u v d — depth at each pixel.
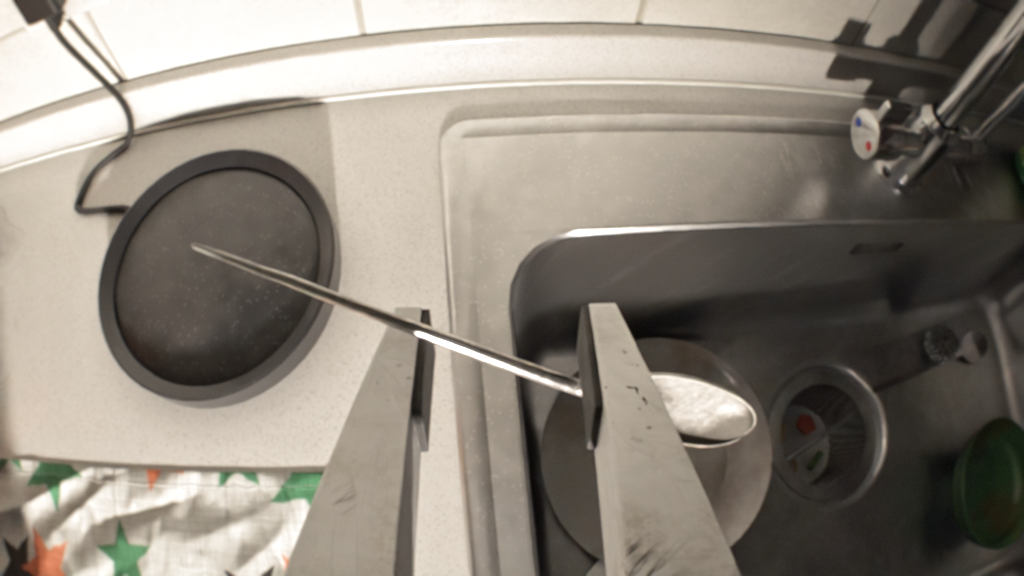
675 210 0.417
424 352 0.148
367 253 0.400
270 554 0.327
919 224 0.429
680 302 0.531
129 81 0.393
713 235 0.423
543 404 0.561
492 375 0.371
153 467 0.341
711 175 0.429
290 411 0.360
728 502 0.518
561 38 0.412
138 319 0.360
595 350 0.148
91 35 0.340
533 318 0.507
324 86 0.431
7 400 0.347
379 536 0.110
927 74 0.438
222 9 0.357
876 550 0.512
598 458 0.143
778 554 0.514
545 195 0.417
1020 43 0.260
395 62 0.419
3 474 0.325
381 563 0.106
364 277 0.393
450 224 0.404
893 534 0.518
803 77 0.456
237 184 0.398
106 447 0.343
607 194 0.419
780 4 0.397
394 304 0.388
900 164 0.416
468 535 0.336
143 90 0.391
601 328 0.152
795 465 0.626
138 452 0.344
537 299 0.477
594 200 0.417
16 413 0.344
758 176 0.431
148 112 0.415
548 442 0.528
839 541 0.517
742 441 0.538
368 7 0.384
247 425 0.356
